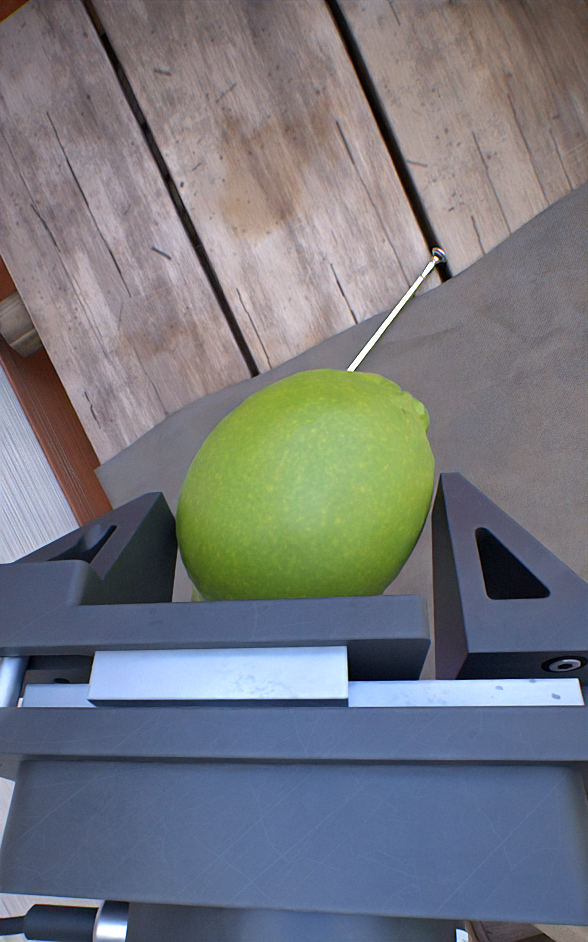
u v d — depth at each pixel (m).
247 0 0.364
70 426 0.567
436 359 0.386
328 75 0.365
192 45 0.376
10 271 0.430
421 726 0.070
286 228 0.389
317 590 0.113
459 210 0.366
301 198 0.383
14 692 0.088
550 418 0.380
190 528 0.122
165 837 0.072
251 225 0.392
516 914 0.062
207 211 0.396
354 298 0.390
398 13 0.350
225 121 0.382
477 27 0.343
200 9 0.370
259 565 0.111
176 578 0.454
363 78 0.372
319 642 0.078
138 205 0.403
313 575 0.111
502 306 0.371
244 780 0.073
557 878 0.063
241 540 0.111
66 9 0.384
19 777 0.080
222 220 0.395
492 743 0.067
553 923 0.061
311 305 0.396
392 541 0.113
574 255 0.358
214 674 0.080
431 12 0.346
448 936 0.075
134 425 0.437
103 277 0.418
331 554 0.109
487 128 0.354
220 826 0.071
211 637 0.080
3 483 0.420
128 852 0.071
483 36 0.344
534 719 0.068
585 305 0.363
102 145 0.399
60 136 0.403
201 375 0.419
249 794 0.072
